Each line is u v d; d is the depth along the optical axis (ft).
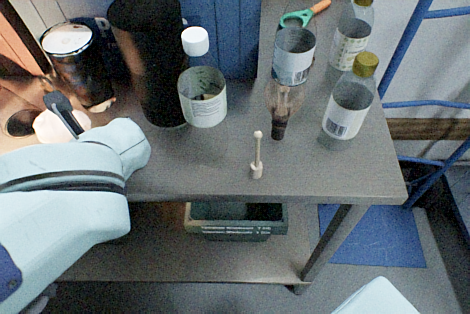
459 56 3.404
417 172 4.658
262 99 2.076
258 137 1.478
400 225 4.641
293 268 3.646
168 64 1.573
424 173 4.472
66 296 4.196
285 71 1.779
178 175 1.780
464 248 4.490
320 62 2.253
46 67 2.195
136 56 1.509
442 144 4.673
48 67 2.246
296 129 1.944
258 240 3.716
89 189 0.726
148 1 1.621
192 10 1.759
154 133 1.936
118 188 0.816
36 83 2.164
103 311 4.098
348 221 2.167
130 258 3.721
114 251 3.766
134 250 3.770
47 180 0.684
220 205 3.924
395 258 4.394
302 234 3.853
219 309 4.099
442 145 4.693
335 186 1.737
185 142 1.899
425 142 4.641
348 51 1.910
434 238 4.566
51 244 0.615
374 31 3.170
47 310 4.112
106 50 1.985
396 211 4.756
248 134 1.928
